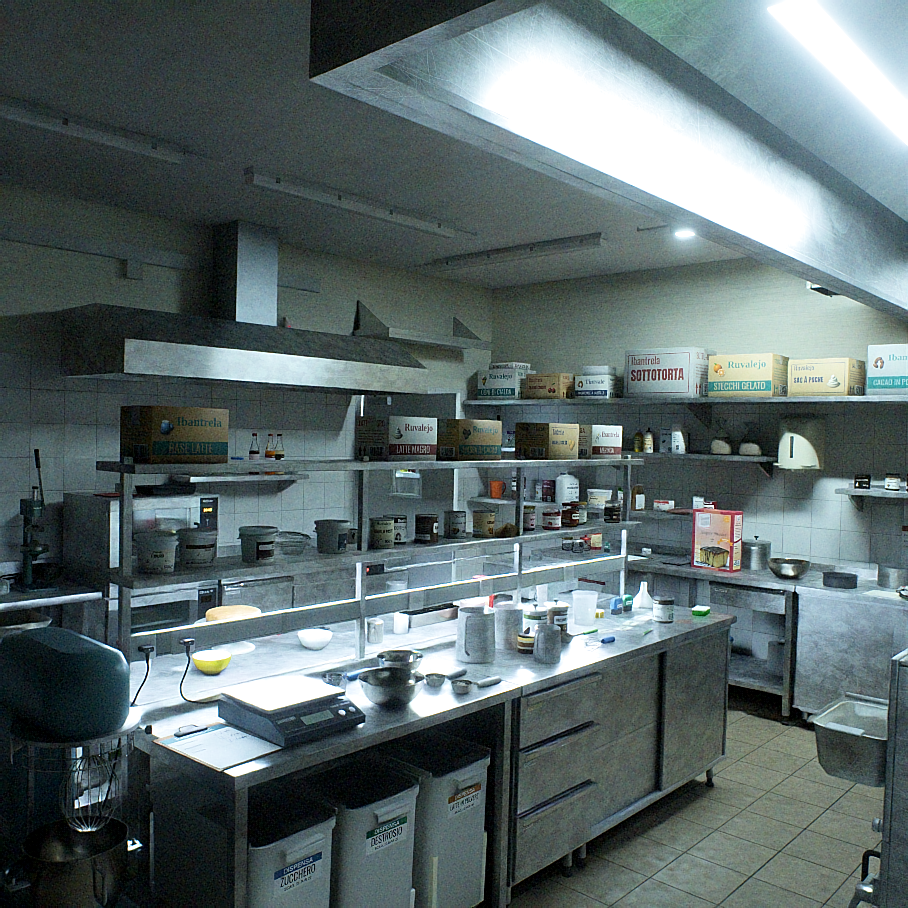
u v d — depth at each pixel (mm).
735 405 6337
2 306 4812
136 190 4893
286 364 5263
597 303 7177
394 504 6574
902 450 5550
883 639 4974
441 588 3673
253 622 2973
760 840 3793
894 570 5240
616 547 6983
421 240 6028
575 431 4303
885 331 5633
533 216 5290
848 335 5795
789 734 5195
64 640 2190
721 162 1112
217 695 2842
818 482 5921
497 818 3045
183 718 2605
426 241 6056
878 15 1091
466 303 7701
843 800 4233
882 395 5285
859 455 5735
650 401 6342
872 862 3597
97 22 2842
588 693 3385
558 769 3251
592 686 3405
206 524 5022
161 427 2640
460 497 7707
